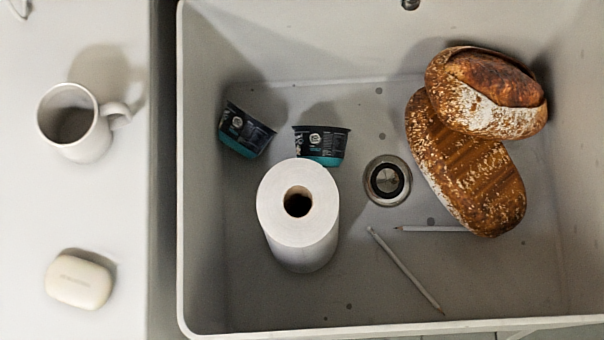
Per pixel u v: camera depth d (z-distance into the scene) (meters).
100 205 1.161
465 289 1.430
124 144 1.183
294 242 1.218
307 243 1.217
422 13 1.323
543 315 1.419
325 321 1.417
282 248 1.253
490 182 1.387
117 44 1.220
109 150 1.181
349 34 1.372
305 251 1.253
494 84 1.348
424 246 1.448
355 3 1.283
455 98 1.302
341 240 1.452
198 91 1.305
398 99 1.515
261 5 1.274
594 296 1.305
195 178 1.243
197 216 1.242
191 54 1.269
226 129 1.418
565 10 1.339
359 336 1.292
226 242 1.450
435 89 1.322
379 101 1.514
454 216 1.395
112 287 1.133
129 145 1.182
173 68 1.412
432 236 1.453
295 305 1.424
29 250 1.146
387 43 1.408
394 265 1.440
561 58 1.418
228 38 1.363
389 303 1.425
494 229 1.374
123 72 1.209
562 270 1.435
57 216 1.158
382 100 1.515
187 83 1.228
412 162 1.486
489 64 1.356
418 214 1.462
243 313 1.421
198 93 1.304
